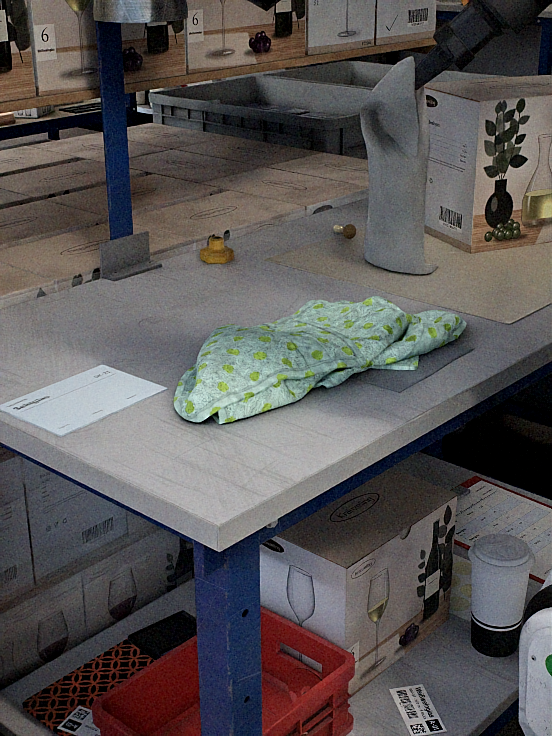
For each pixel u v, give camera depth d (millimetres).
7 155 2294
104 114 1480
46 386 1199
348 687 1462
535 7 1371
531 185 1637
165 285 1516
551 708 1136
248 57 1698
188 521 951
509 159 1604
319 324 1252
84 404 1150
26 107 1413
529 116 1592
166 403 1156
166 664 1446
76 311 1421
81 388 1189
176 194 1975
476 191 1600
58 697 1552
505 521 1988
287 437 1080
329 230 1768
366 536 1526
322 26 1806
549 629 1114
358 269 1572
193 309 1425
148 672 1423
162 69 1573
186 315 1405
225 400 1098
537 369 1357
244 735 1074
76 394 1174
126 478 1005
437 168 1678
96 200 1938
